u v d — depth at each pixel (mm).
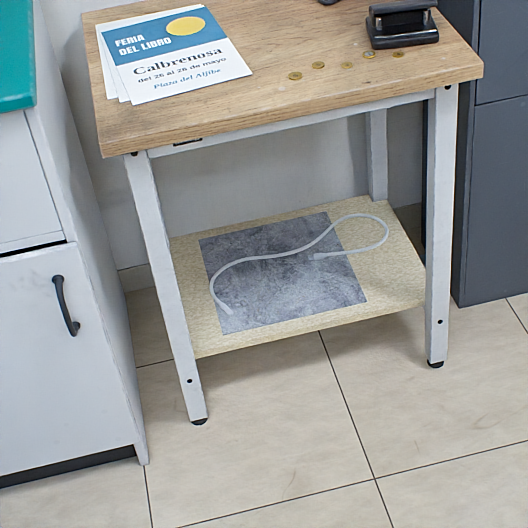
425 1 1481
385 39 1515
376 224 2085
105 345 1597
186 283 2004
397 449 1818
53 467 1847
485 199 1897
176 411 1960
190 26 1666
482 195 1888
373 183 2113
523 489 1715
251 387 1988
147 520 1758
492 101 1746
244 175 2131
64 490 1835
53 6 1776
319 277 1965
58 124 1554
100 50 1638
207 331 1881
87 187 1860
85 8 1792
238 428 1905
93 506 1798
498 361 1963
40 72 1453
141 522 1757
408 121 2131
